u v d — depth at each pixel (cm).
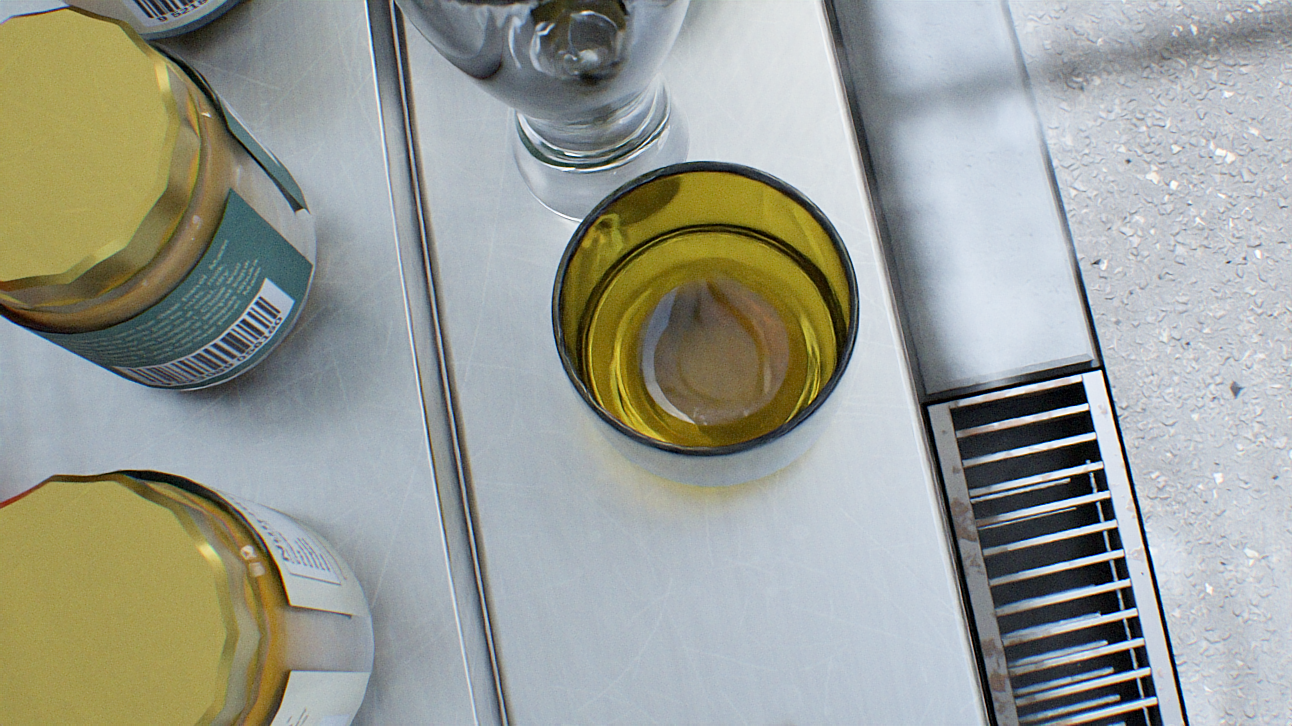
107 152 33.3
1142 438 128.0
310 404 43.2
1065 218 134.7
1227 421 128.3
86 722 30.1
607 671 44.6
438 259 47.9
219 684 30.4
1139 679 133.5
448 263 47.8
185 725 30.1
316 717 36.3
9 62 33.9
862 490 46.0
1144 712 132.7
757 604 45.1
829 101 49.1
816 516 45.8
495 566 45.4
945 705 44.3
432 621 41.6
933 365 129.8
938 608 45.0
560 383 46.8
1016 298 131.2
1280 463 127.4
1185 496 126.7
